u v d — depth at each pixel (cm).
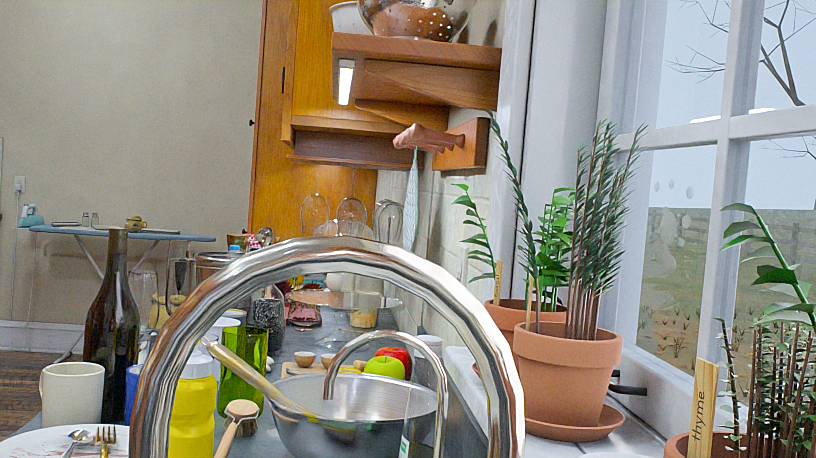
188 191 548.4
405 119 160.7
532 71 93.0
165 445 47.6
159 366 46.5
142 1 538.1
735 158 62.5
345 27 141.8
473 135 113.7
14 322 542.5
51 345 544.9
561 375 67.2
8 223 539.1
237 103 547.8
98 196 543.3
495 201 98.8
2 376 477.3
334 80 133.6
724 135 62.9
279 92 389.9
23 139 536.7
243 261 46.9
